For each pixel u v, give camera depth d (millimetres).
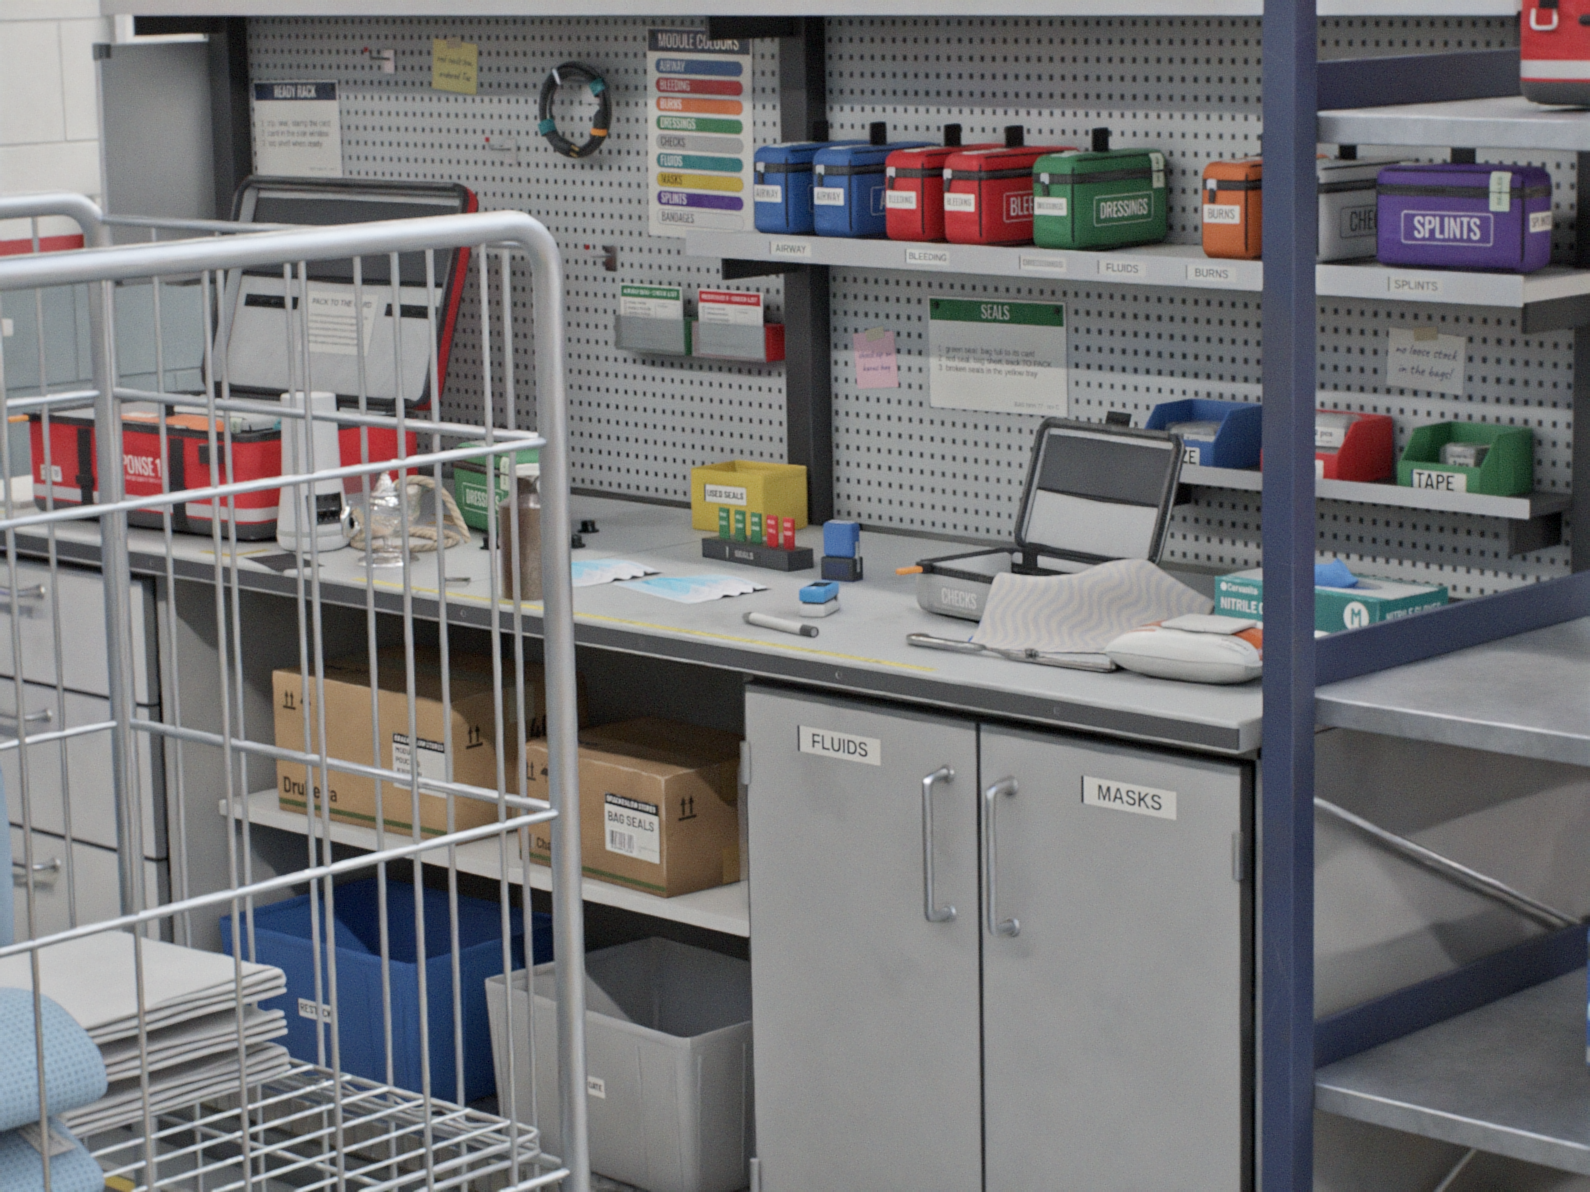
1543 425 4458
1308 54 3744
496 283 5701
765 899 4462
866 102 5131
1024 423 5015
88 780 5390
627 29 5431
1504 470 4423
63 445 5388
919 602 4539
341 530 4876
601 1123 4816
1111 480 4541
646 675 5511
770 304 5309
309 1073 5214
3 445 2609
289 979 5204
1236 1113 4010
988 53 4969
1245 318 4738
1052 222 4657
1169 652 4090
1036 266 4667
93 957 3318
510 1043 3025
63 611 5375
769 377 5330
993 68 4967
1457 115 3678
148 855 5313
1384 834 4050
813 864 4399
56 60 7027
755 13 4911
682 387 5455
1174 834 4016
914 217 4812
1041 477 4636
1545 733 3682
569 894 3046
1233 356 4760
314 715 5191
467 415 5789
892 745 4284
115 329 3369
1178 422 4783
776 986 4470
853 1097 4406
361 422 3142
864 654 4299
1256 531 4773
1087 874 4108
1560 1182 4446
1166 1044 4064
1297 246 3764
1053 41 4890
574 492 5736
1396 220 4341
